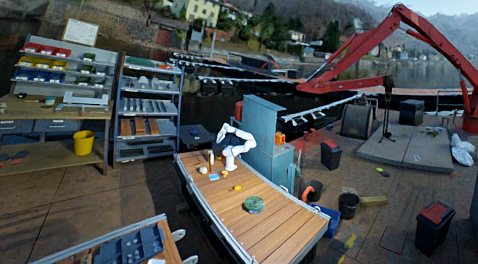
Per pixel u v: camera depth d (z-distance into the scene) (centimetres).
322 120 639.0
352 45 449.4
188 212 99.0
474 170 200.4
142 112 159.0
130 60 167.3
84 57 125.4
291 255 60.8
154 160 151.5
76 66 115.2
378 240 103.7
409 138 368.7
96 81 134.5
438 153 273.9
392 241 100.2
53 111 68.6
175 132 193.2
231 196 106.7
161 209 87.8
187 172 116.4
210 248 70.9
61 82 91.4
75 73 112.4
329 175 237.0
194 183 106.0
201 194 95.7
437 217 95.0
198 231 82.8
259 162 180.3
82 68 121.2
